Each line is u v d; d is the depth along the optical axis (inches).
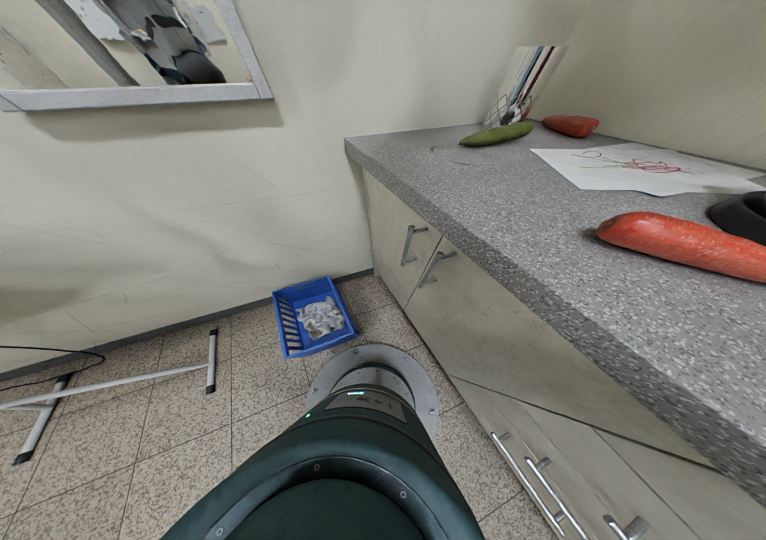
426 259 15.95
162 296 27.01
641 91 14.35
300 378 32.10
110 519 22.37
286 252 28.10
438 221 9.42
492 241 7.26
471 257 8.44
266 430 27.66
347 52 12.32
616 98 15.48
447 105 17.53
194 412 29.05
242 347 35.49
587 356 5.73
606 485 9.44
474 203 9.11
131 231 17.51
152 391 30.85
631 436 7.12
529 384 11.24
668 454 6.31
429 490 5.54
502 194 9.69
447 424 28.12
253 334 37.14
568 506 13.81
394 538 4.22
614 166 12.02
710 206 8.94
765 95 10.96
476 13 12.84
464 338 16.47
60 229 15.39
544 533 21.73
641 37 13.40
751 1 10.27
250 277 30.46
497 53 15.30
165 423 28.18
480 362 15.83
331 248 31.29
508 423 16.48
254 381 31.80
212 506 5.33
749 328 4.96
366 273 45.79
